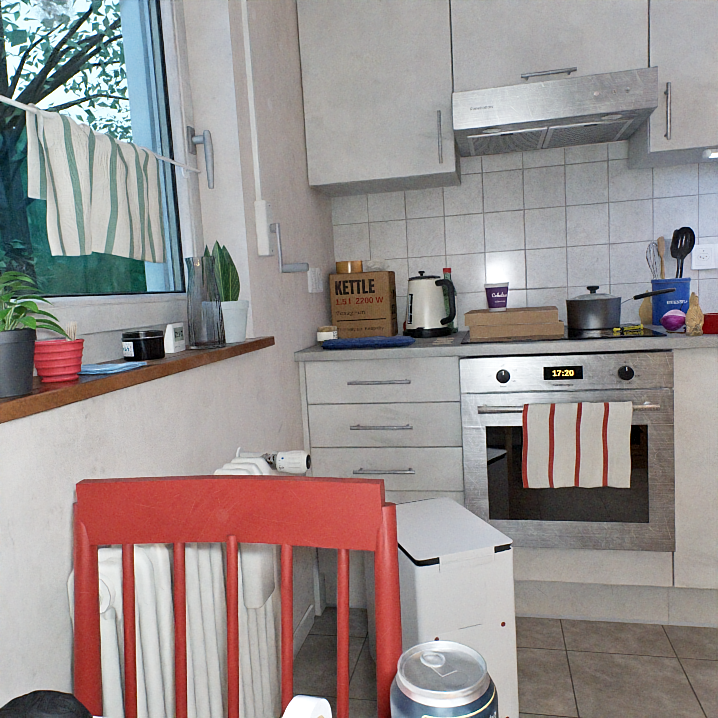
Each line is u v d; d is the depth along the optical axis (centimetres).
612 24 202.0
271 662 142.6
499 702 157.3
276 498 74.0
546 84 195.8
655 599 201.3
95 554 78.6
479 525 166.3
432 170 218.4
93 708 77.5
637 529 189.6
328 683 181.1
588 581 198.6
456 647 42.4
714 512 188.6
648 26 201.3
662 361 182.9
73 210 109.2
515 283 248.2
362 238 258.6
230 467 139.2
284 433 194.9
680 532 191.2
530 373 190.9
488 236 248.3
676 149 202.3
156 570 98.1
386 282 237.8
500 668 156.6
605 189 237.7
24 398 83.3
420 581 148.5
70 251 108.4
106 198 119.0
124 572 78.1
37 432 91.6
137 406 116.8
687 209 232.8
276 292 192.2
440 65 214.0
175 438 129.9
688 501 189.8
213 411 147.4
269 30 194.6
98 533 77.8
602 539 192.1
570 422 184.0
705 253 232.0
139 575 93.5
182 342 144.0
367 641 201.2
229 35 165.0
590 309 219.0
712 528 189.3
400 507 183.2
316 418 211.0
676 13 198.0
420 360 201.5
